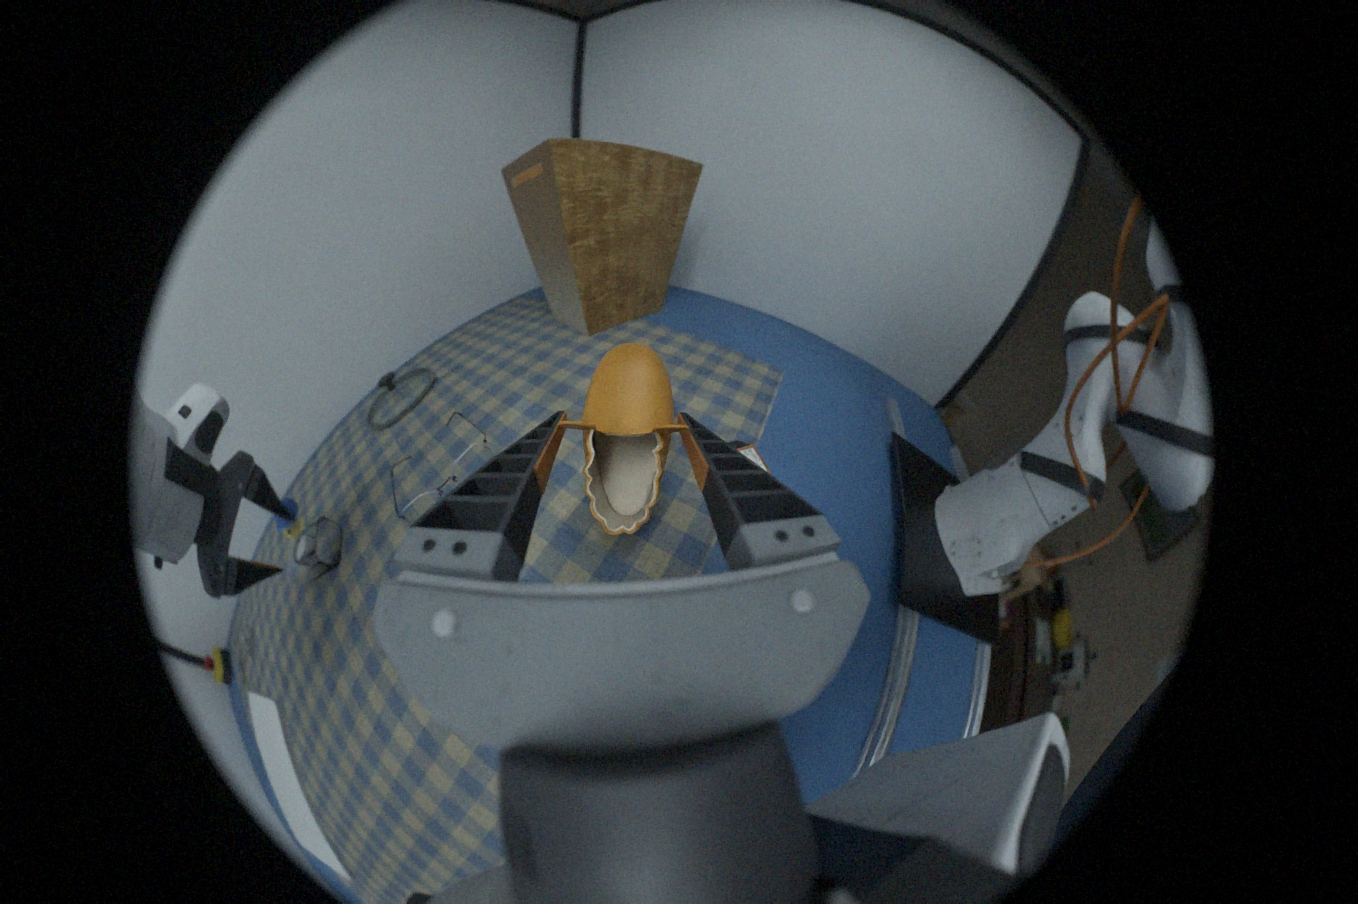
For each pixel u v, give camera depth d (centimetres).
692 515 23.9
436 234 26.4
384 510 19.1
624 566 20.6
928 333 37.0
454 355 37.7
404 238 20.6
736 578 5.9
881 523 25.2
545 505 22.9
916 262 28.0
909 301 35.3
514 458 8.6
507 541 5.8
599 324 41.5
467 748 8.9
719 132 25.1
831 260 39.7
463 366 35.4
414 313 33.3
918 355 42.2
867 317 44.6
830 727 12.7
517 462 8.7
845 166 21.0
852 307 45.1
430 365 35.8
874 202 24.1
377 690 8.3
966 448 104.3
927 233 21.7
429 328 38.9
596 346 39.8
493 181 27.4
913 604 16.9
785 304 54.1
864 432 34.7
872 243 31.4
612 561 20.7
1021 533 10.7
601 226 26.3
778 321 56.8
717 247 50.4
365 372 28.3
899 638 16.5
